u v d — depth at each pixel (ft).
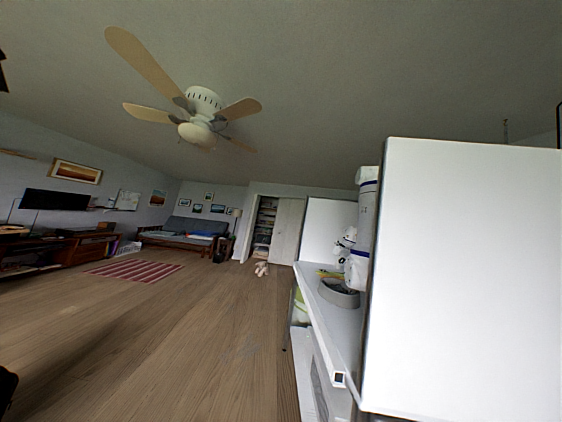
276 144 4.837
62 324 3.478
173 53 2.318
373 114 3.089
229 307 4.797
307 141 4.436
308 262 3.720
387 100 2.717
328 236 3.883
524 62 1.920
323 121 3.479
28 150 5.266
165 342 3.324
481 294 0.922
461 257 0.958
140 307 4.332
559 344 0.865
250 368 2.975
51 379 2.438
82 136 6.026
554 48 1.753
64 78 3.079
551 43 1.714
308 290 2.236
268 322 4.322
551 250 0.937
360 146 4.375
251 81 2.649
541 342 0.871
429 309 0.925
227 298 5.281
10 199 5.099
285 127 3.877
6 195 5.010
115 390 2.392
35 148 5.402
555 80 2.084
